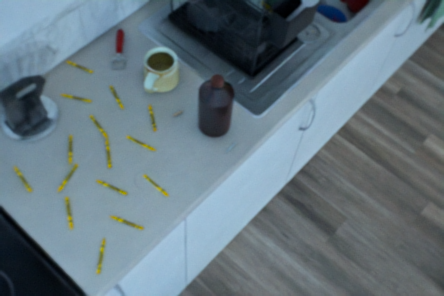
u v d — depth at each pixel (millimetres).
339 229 2300
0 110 1434
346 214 2338
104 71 1522
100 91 1486
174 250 1534
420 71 2784
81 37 1528
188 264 1783
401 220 2338
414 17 2100
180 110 1461
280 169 1960
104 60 1543
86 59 1541
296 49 1610
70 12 1429
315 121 1902
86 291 1200
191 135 1429
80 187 1331
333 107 1991
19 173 1333
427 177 2458
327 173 2438
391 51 2179
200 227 1596
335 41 1629
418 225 2331
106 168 1363
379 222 2327
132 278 1389
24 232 1358
